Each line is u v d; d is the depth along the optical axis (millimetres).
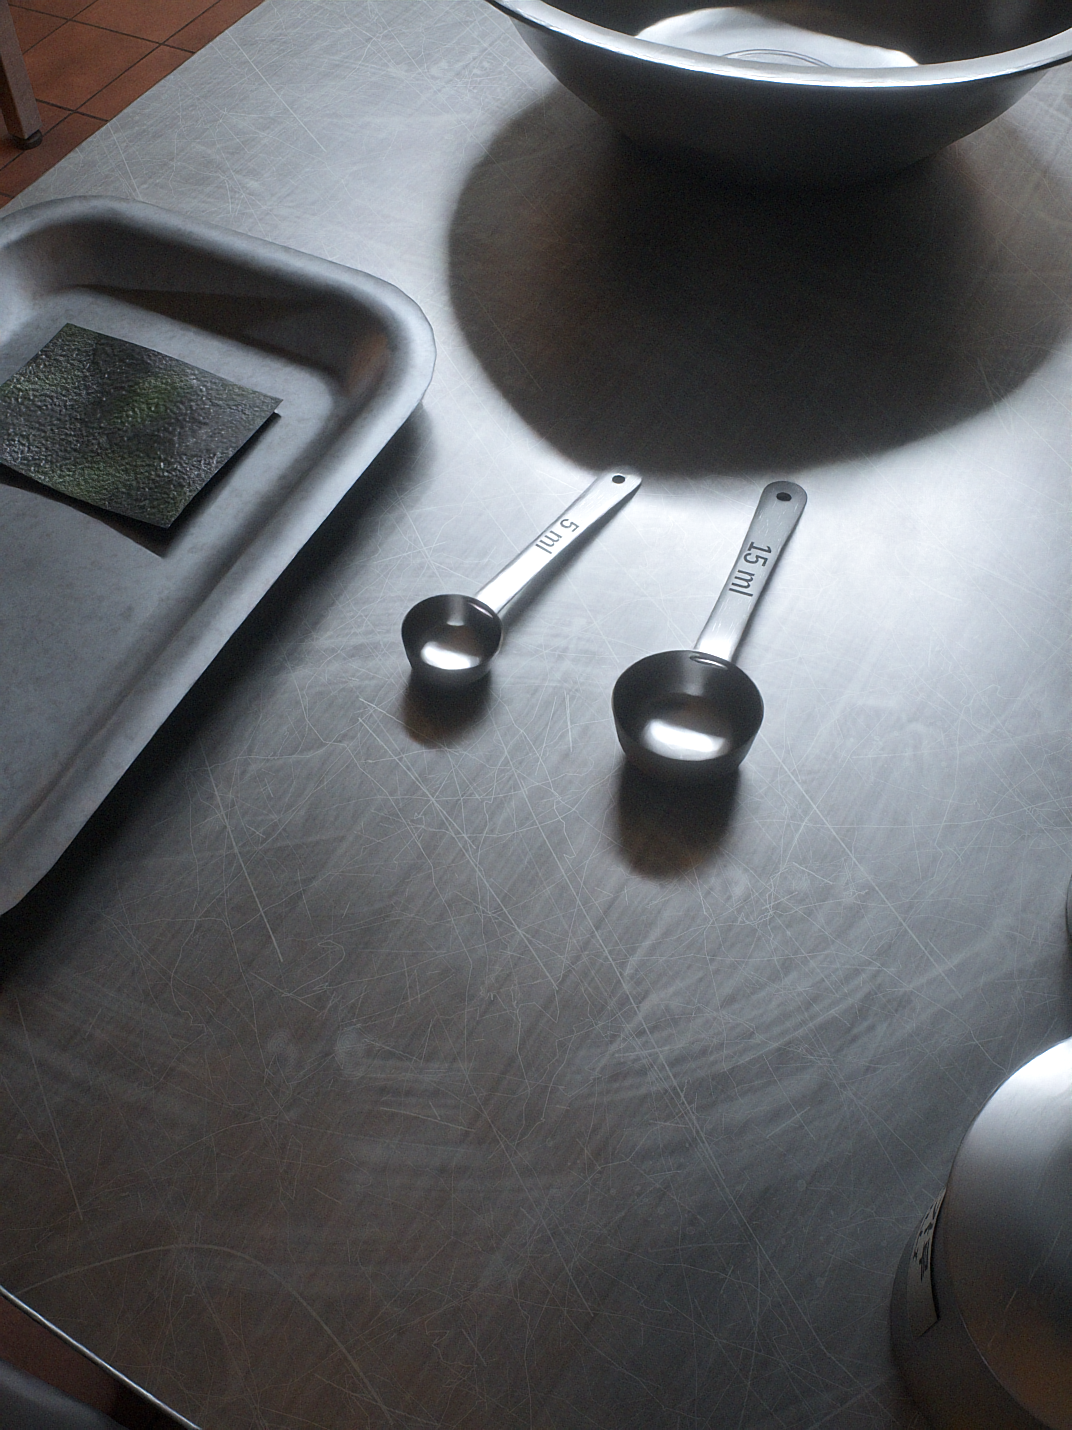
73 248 531
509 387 499
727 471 475
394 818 405
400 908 389
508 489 473
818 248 540
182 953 382
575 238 545
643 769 397
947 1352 278
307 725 423
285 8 651
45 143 2031
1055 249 539
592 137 583
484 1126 354
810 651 434
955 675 427
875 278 529
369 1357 322
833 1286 329
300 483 449
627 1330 324
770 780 409
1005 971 373
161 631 440
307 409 493
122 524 466
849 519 463
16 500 474
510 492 472
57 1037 369
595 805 406
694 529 461
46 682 431
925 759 411
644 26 625
